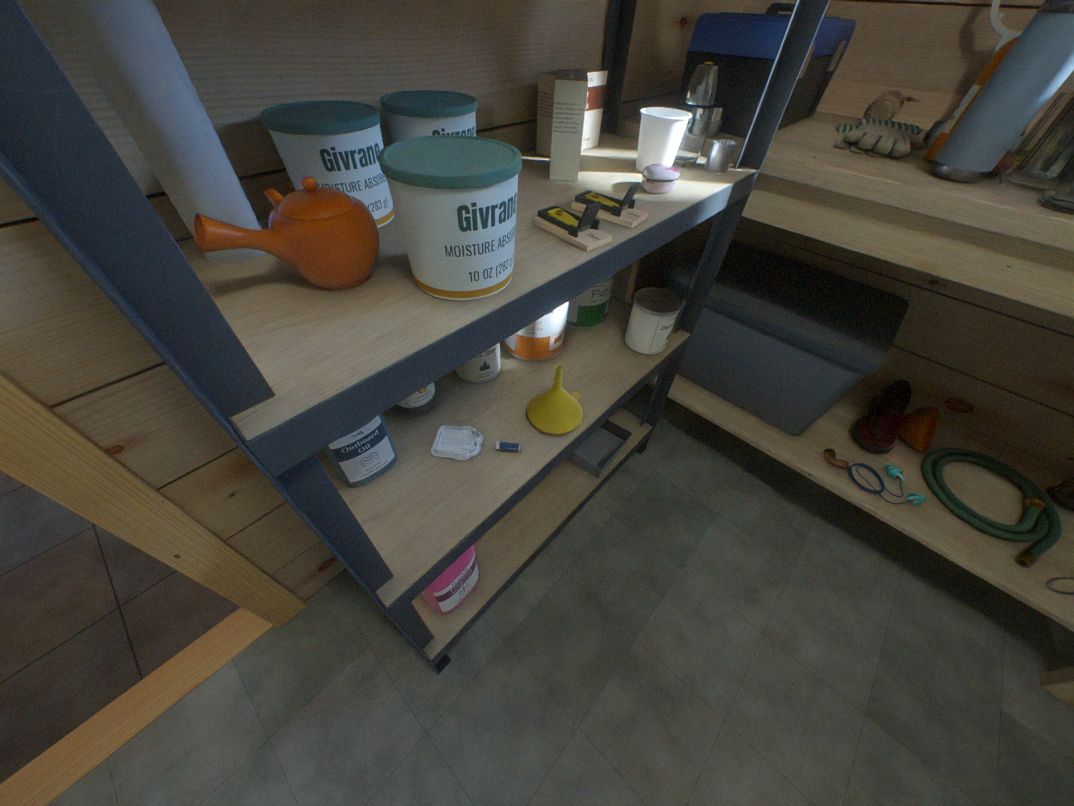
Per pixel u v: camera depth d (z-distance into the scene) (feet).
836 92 3.279
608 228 1.684
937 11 2.778
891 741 2.739
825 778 2.595
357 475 2.073
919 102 3.003
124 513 1.799
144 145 1.099
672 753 2.653
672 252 5.077
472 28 1.871
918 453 3.612
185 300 0.711
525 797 2.483
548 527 3.335
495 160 1.071
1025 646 3.185
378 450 2.069
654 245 1.817
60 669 2.850
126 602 3.169
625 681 2.924
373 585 1.742
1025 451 3.682
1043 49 1.732
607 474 3.730
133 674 2.845
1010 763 2.681
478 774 2.548
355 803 2.437
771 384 3.529
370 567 1.646
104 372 1.527
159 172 1.152
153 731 2.635
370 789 2.482
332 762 2.562
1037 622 3.316
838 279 3.717
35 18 1.044
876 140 2.445
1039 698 2.944
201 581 2.306
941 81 2.922
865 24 3.030
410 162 1.031
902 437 3.671
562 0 2.139
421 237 1.101
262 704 2.754
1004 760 2.691
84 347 1.448
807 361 3.183
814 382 3.243
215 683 2.826
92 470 1.621
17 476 1.457
